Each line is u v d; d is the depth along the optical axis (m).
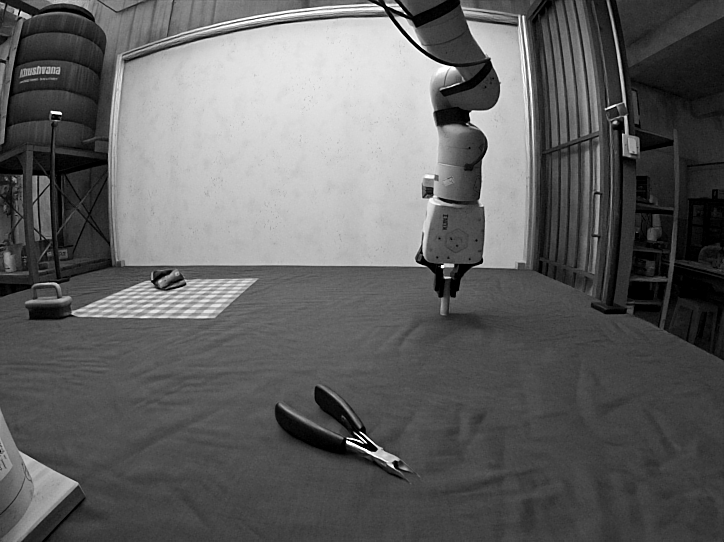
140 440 0.222
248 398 0.310
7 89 0.923
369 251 1.150
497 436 0.250
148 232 1.177
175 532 0.143
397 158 1.080
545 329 0.504
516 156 1.053
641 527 0.129
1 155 0.985
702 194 3.427
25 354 0.330
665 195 3.817
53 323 0.471
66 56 1.086
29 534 0.092
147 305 0.623
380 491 0.197
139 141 1.106
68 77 1.143
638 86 3.514
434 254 0.528
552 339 0.460
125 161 1.124
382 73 1.022
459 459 0.226
